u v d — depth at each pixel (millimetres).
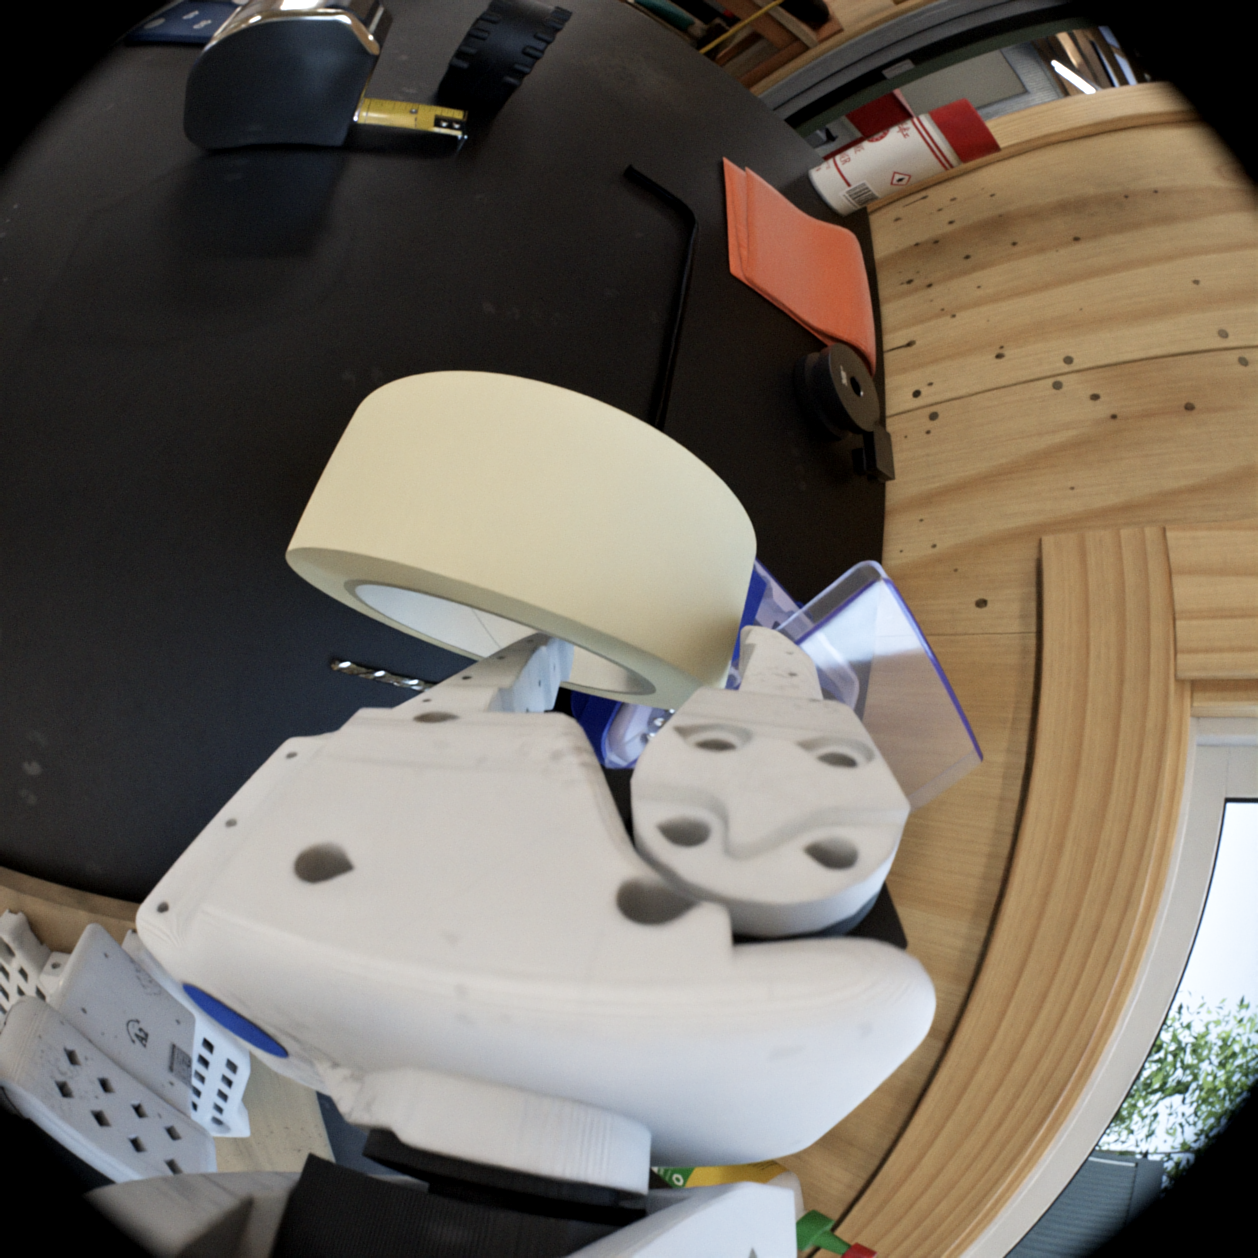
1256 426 121
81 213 69
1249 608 125
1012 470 294
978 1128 149
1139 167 147
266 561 142
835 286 329
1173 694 164
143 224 93
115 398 104
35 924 66
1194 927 139
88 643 104
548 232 202
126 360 104
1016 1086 148
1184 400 173
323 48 75
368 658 163
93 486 102
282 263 135
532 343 199
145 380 110
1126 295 204
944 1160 150
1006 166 293
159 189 92
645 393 233
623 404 226
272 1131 100
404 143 155
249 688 138
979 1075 170
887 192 343
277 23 51
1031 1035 160
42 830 85
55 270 71
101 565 106
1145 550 191
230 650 135
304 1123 109
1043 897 194
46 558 92
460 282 179
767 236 298
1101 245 215
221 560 133
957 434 338
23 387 76
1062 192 239
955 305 352
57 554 95
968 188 340
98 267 85
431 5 141
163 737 119
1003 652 277
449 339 178
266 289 133
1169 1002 129
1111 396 226
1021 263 291
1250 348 111
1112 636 203
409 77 148
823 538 313
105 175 69
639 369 232
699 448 252
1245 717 141
